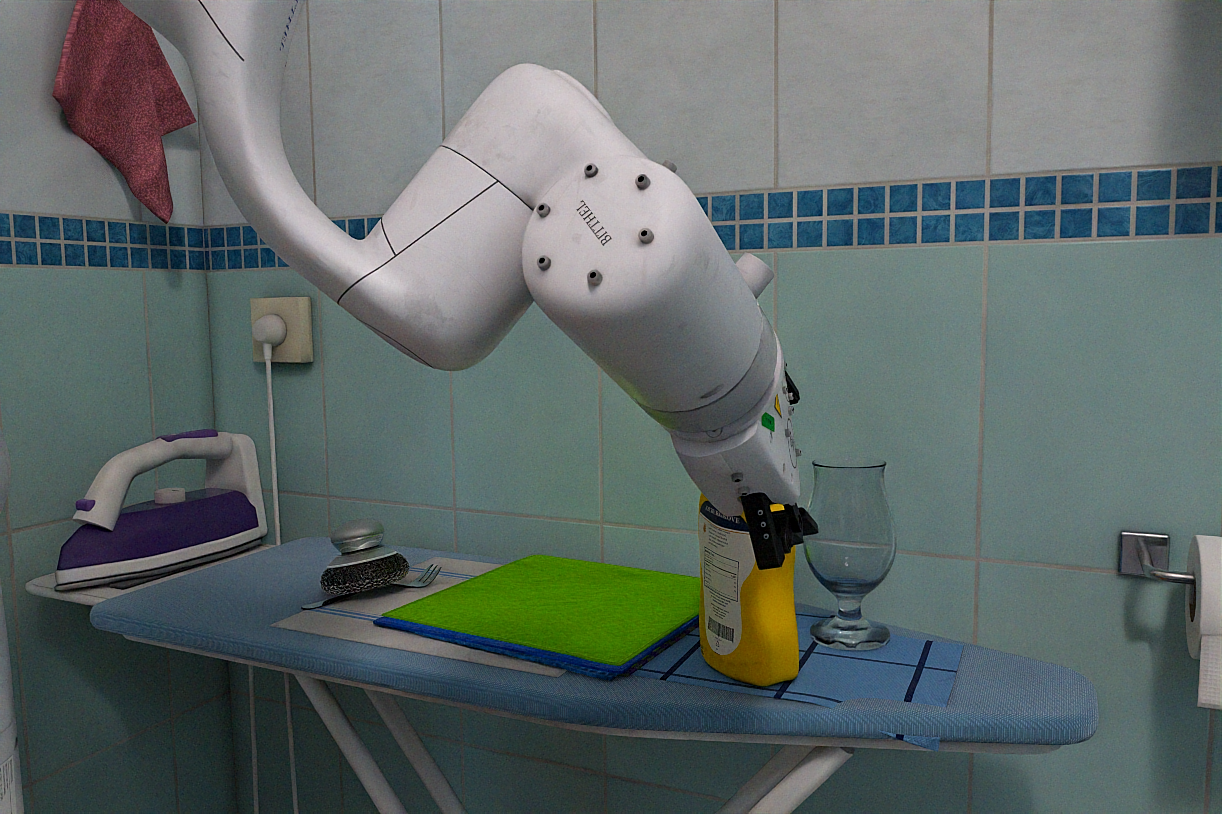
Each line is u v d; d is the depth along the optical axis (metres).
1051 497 0.884
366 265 0.392
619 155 0.375
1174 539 0.844
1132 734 0.873
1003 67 0.865
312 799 1.328
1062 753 0.901
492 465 1.144
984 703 0.686
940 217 0.901
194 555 1.101
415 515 1.201
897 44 0.902
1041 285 0.870
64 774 1.147
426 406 1.177
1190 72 0.804
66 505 1.139
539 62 1.065
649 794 1.097
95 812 1.186
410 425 1.191
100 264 1.169
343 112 1.188
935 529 0.931
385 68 1.154
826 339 0.959
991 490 0.906
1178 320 0.826
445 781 1.016
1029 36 0.853
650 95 1.013
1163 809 0.868
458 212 0.393
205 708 1.338
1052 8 0.843
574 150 0.382
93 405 1.167
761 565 0.518
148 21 0.393
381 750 1.264
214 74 0.373
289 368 1.267
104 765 1.196
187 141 1.280
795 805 0.723
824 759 0.705
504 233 0.396
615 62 1.026
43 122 1.097
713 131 0.987
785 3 0.943
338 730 0.965
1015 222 0.874
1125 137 0.829
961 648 0.789
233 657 0.877
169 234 1.259
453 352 0.408
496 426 1.137
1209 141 0.803
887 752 0.973
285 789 1.349
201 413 1.316
